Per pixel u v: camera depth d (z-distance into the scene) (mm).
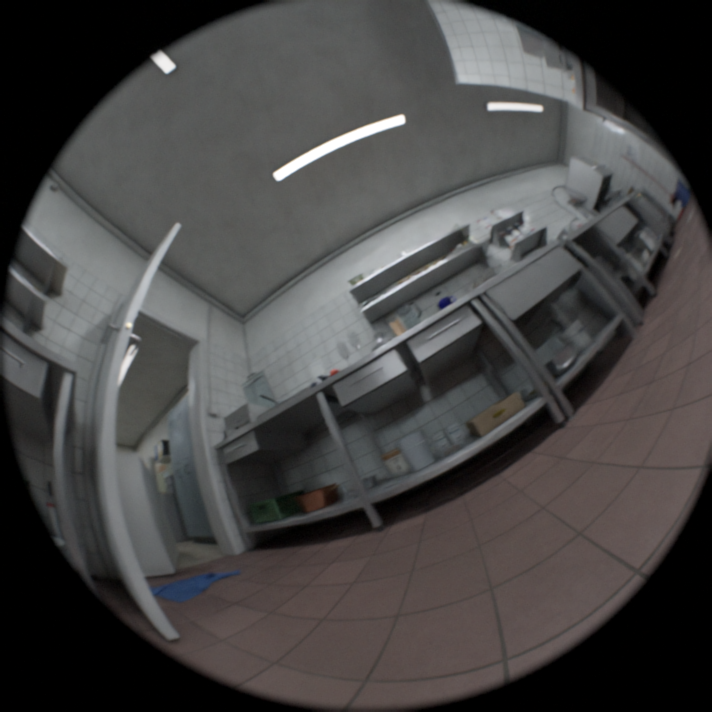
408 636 129
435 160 1984
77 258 498
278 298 2756
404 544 579
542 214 1836
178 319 1651
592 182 1147
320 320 2320
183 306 1786
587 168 1058
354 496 1084
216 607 217
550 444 665
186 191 1219
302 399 1217
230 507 1149
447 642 87
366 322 2103
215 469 1263
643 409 240
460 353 1303
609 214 842
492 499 584
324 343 2185
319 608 276
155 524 538
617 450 250
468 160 2054
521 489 509
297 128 1237
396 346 1162
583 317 1328
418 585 297
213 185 1338
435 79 945
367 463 1604
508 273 1055
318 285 2559
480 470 1022
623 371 536
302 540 1065
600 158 1073
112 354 412
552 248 992
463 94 1118
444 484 1172
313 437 1845
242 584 429
